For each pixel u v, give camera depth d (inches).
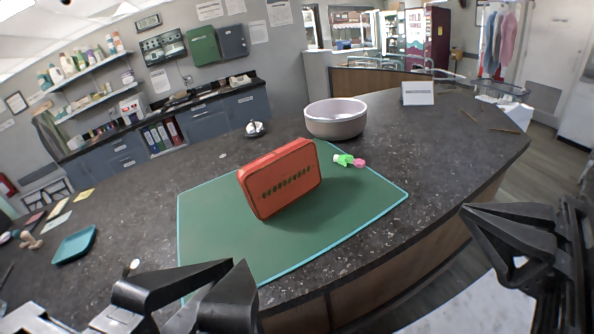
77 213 20.53
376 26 206.30
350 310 20.97
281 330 16.78
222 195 19.36
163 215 18.14
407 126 25.46
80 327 8.17
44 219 20.37
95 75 63.78
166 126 77.16
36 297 9.53
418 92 30.94
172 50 71.57
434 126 24.40
